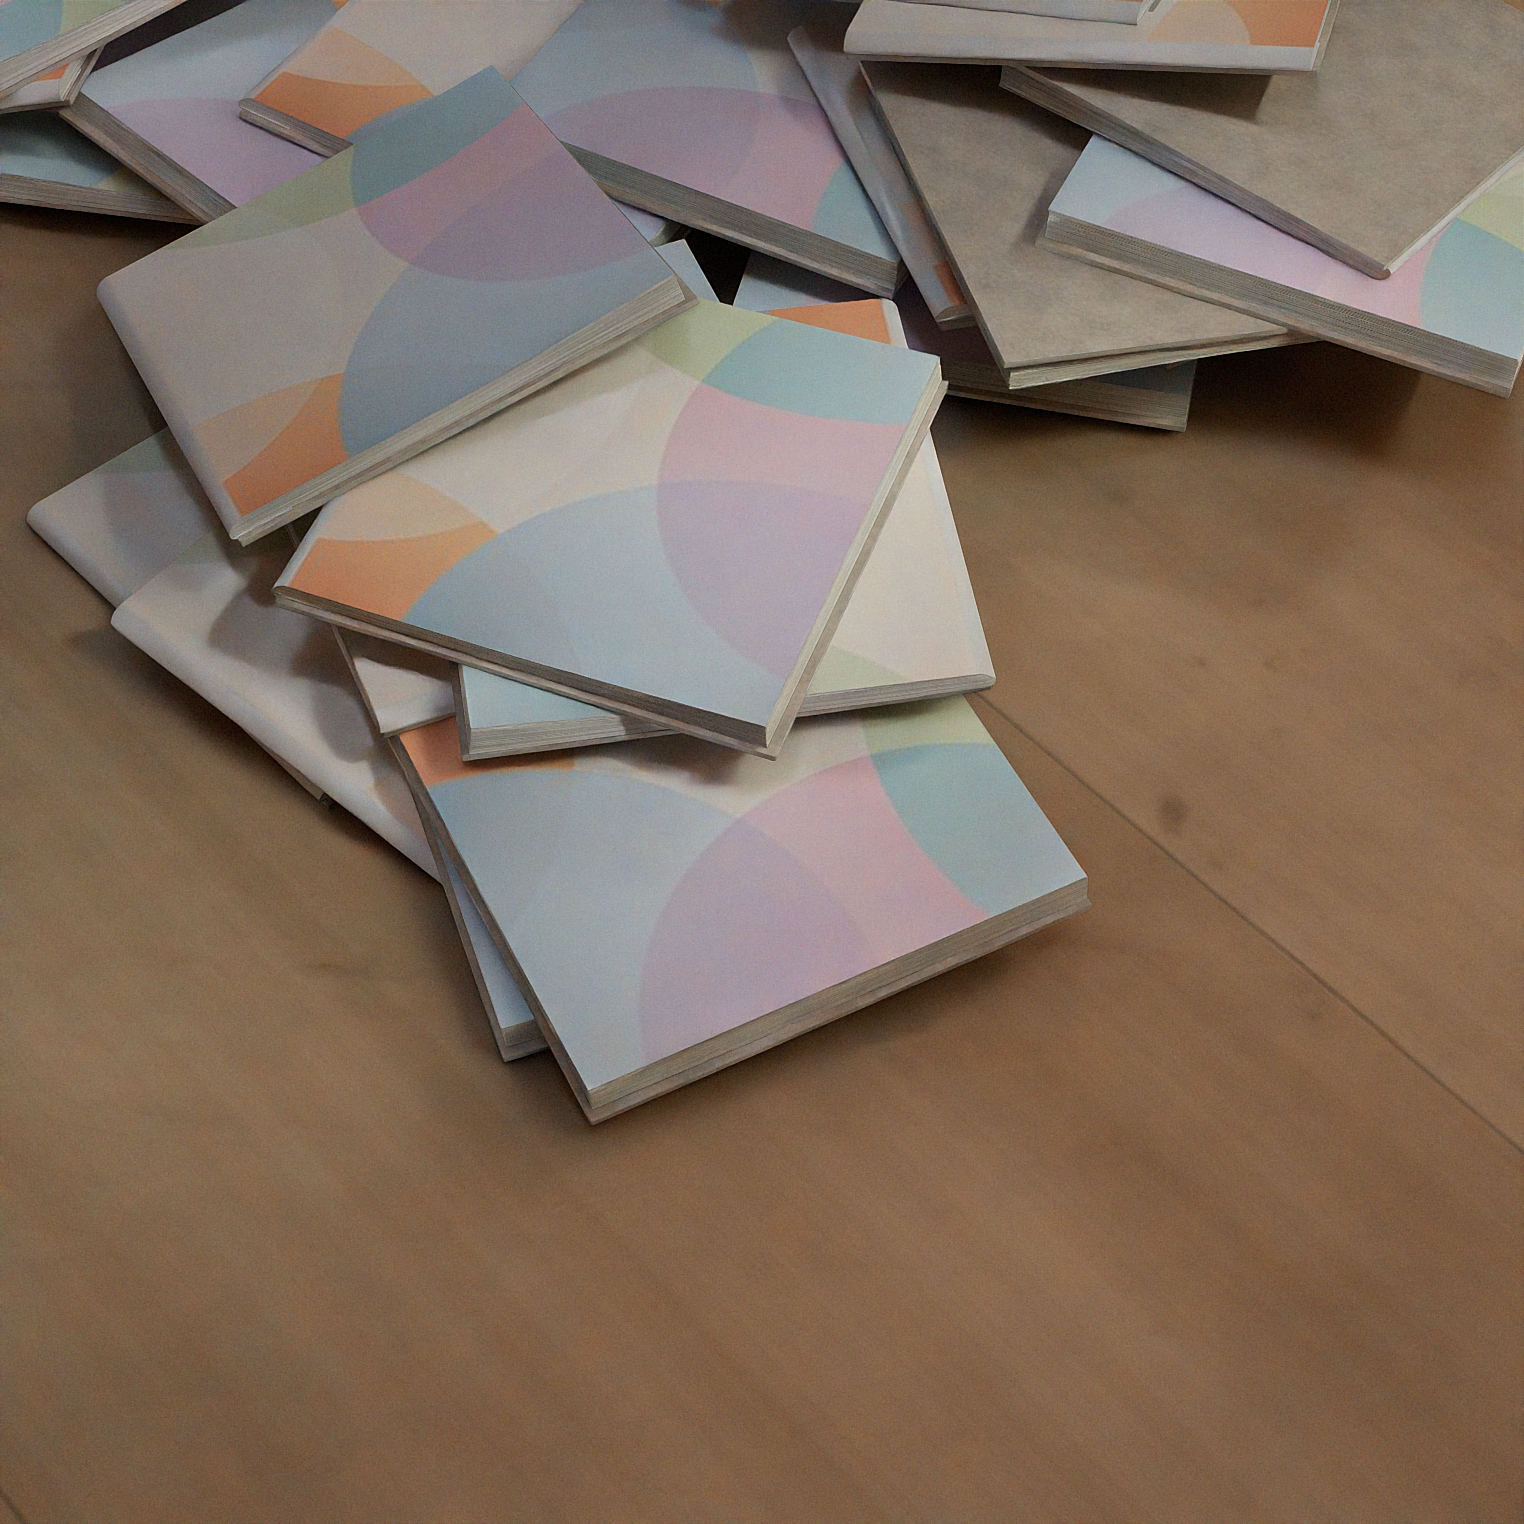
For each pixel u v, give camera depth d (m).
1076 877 0.552
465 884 0.555
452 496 0.577
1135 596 0.623
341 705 0.585
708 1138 0.539
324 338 0.604
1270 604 0.622
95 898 0.570
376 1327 0.514
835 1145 0.538
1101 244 0.626
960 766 0.567
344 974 0.560
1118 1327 0.516
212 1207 0.528
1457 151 0.643
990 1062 0.550
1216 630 0.617
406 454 0.578
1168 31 0.637
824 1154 0.537
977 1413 0.506
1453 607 0.622
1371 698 0.606
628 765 0.565
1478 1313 0.519
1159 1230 0.528
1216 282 0.621
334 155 0.649
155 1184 0.531
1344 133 0.643
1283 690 0.607
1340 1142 0.540
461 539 0.571
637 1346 0.512
